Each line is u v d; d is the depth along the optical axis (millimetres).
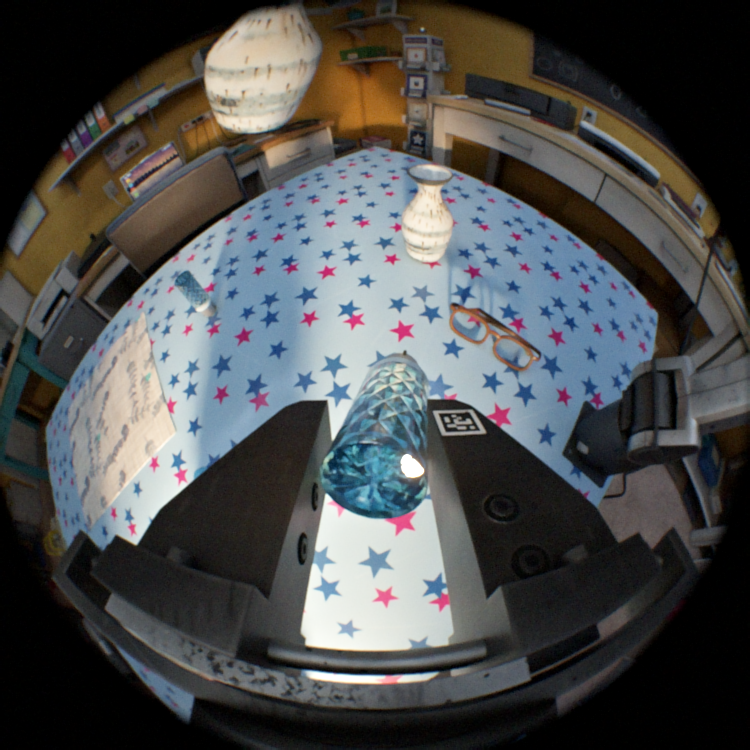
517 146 548
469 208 463
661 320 607
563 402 294
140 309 450
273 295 403
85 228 702
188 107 641
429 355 337
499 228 433
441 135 736
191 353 377
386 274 397
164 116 582
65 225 552
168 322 415
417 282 386
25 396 720
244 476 59
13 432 775
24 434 976
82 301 674
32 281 505
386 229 444
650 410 145
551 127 439
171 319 417
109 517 272
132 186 675
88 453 321
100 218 755
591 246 1005
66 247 648
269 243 463
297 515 53
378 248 423
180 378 361
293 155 909
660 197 303
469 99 559
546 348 326
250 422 323
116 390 369
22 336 438
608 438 204
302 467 63
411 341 347
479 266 392
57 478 301
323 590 237
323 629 215
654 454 135
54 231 496
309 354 353
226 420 327
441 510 68
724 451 443
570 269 384
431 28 404
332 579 242
